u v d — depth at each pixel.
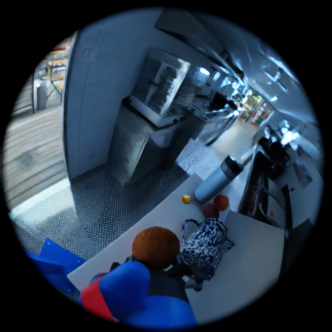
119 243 0.392
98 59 0.672
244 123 7.408
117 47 0.687
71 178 1.361
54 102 2.092
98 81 0.825
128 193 1.657
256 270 0.368
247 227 0.574
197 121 1.494
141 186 1.798
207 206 0.567
